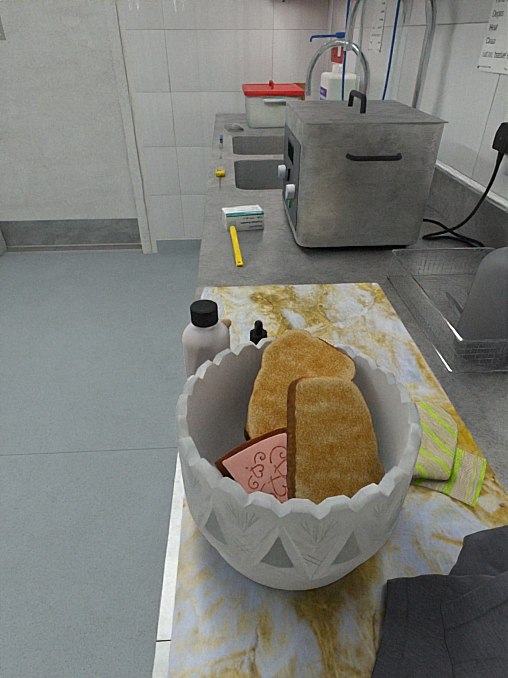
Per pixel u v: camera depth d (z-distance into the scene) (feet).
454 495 1.467
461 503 1.450
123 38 7.865
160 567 4.215
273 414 1.300
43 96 8.710
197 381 1.268
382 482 0.992
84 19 8.043
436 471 1.496
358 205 2.929
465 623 1.118
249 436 1.284
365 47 5.768
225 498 0.976
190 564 1.284
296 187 3.010
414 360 2.085
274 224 3.585
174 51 8.017
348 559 1.062
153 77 8.233
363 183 2.846
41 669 3.539
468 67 3.336
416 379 1.971
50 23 8.049
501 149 2.689
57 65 8.427
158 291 8.733
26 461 5.262
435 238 3.308
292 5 7.725
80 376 6.567
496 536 1.335
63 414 5.911
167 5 7.626
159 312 8.074
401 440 1.218
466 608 1.136
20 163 9.402
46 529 4.539
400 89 4.654
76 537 4.467
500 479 1.533
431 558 1.298
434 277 2.803
